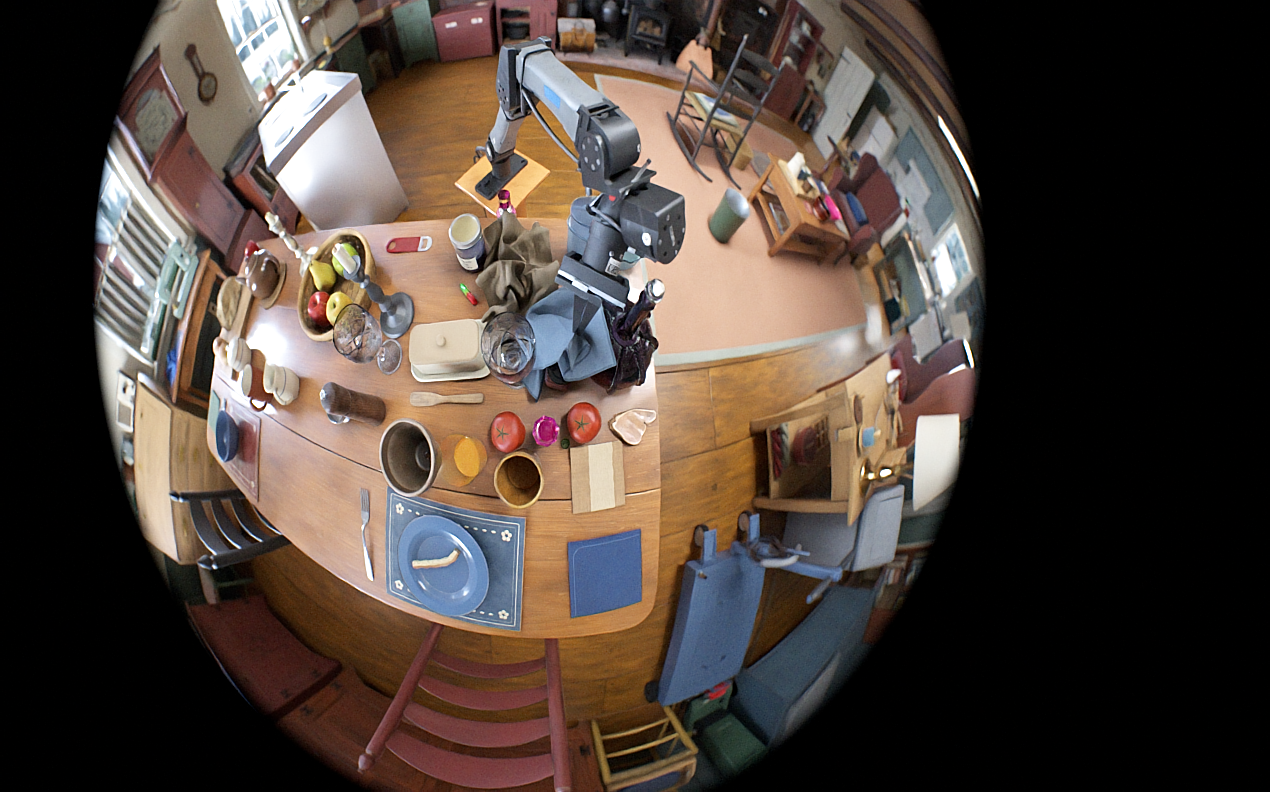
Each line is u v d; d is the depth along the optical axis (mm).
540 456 438
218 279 897
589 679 546
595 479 415
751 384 1164
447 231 638
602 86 2357
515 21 2662
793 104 2490
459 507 390
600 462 427
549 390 488
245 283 481
